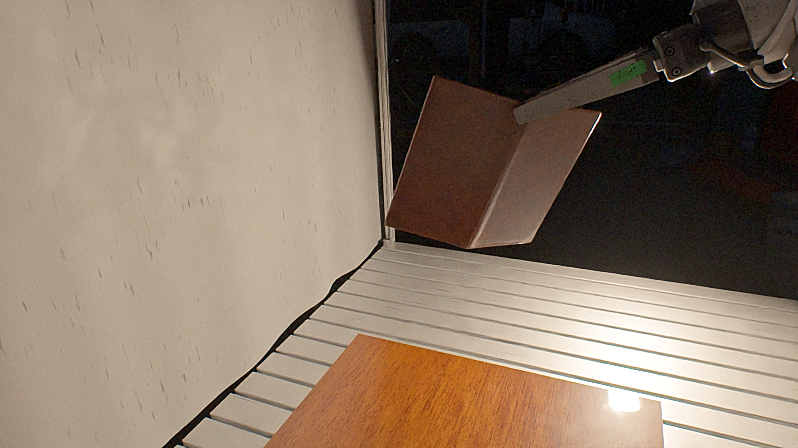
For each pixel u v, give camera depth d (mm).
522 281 1175
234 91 797
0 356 524
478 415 790
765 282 2964
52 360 575
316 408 816
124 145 635
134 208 659
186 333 770
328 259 1151
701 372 866
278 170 941
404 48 10030
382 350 950
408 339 984
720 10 418
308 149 1007
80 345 604
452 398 827
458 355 930
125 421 679
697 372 867
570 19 8843
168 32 674
